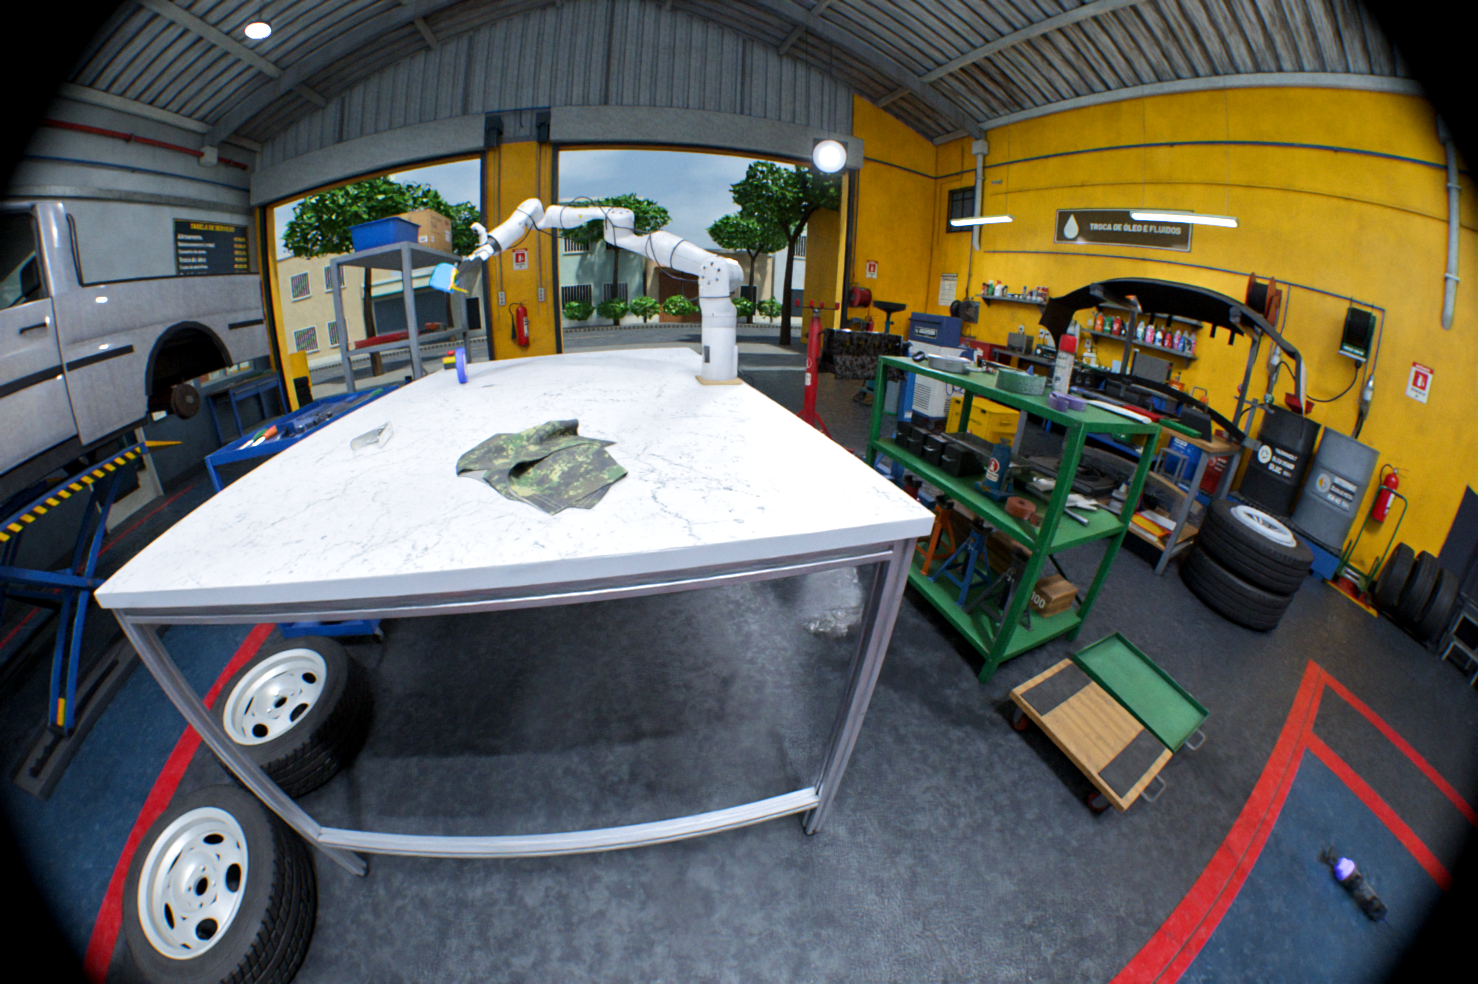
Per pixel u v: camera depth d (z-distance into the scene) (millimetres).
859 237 6338
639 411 872
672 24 4083
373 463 602
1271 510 2093
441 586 357
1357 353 1172
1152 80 2121
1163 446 3575
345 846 529
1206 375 2920
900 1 2887
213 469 797
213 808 446
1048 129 3786
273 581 299
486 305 5176
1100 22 1867
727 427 775
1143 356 3409
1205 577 1570
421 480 537
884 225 6337
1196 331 2918
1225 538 1450
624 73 4312
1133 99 2512
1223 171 1979
